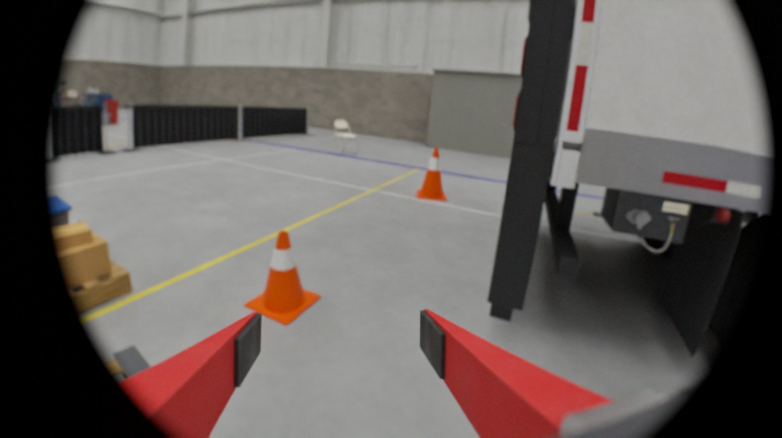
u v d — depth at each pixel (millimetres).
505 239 1503
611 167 1294
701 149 1155
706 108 1131
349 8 12240
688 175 1185
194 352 80
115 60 14397
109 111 8800
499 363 82
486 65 10712
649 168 1239
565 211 1989
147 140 5825
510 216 1480
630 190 1277
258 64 14234
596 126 1298
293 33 13325
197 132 6886
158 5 16041
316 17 12769
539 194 1420
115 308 1515
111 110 8796
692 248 1531
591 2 1230
